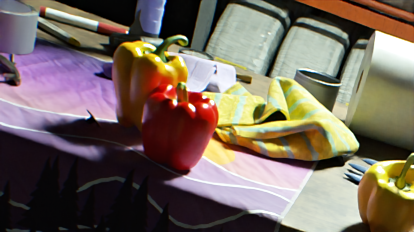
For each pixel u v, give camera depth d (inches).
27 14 39.32
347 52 109.98
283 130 38.07
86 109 35.48
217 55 97.47
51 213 31.14
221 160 35.18
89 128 33.24
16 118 31.70
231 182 33.03
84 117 34.43
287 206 32.66
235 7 100.52
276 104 39.17
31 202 31.02
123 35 46.64
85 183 30.58
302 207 33.22
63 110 34.36
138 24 46.09
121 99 33.50
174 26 212.77
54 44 43.67
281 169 36.82
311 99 41.93
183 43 34.56
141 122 33.74
